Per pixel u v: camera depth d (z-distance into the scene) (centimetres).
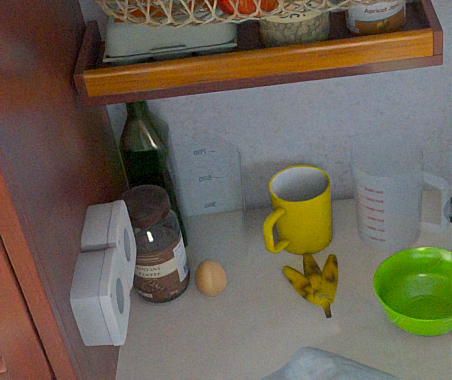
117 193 119.6
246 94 117.9
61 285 88.3
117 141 122.8
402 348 104.7
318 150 123.4
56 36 96.7
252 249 122.3
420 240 118.9
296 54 98.5
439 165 124.8
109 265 93.3
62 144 94.4
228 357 107.4
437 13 110.5
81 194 100.2
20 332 86.2
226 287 117.1
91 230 98.7
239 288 116.6
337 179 126.5
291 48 98.4
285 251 121.0
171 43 100.3
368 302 111.3
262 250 121.8
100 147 112.3
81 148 102.5
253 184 127.2
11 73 79.8
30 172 82.2
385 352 104.6
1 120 75.7
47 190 87.0
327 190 115.0
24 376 90.1
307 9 83.7
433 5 109.9
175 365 107.6
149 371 107.5
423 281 110.2
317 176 119.6
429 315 107.1
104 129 115.8
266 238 114.9
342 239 121.3
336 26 106.8
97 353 99.6
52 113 91.8
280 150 123.5
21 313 84.5
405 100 118.3
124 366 108.7
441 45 97.6
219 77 100.3
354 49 98.0
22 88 82.5
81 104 102.8
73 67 102.8
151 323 113.8
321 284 113.7
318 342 107.3
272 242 115.2
